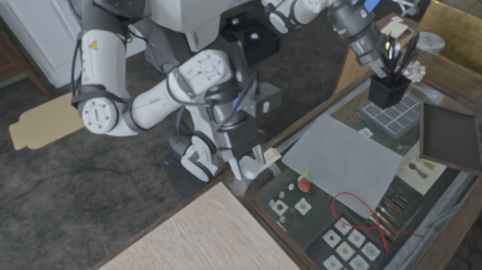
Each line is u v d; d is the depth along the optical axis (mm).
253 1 3334
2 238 1597
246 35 2549
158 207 1719
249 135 606
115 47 592
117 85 602
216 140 1205
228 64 560
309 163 839
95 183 1822
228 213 745
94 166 1903
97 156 1954
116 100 580
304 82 2427
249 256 677
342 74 1751
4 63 1957
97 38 571
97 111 557
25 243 1580
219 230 717
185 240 701
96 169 1888
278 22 839
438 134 902
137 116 573
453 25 1174
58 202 1738
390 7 3254
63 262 1518
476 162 836
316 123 937
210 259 673
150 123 591
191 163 1525
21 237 1601
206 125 1134
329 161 844
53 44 2163
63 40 2193
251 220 733
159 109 574
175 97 564
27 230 1627
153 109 571
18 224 1649
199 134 1213
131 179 1841
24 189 1794
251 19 2718
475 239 1586
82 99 557
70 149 1992
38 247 1567
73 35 2225
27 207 1717
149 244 695
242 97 443
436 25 1227
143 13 627
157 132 2087
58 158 1944
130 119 567
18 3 1854
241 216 740
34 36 2044
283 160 846
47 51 2165
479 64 1176
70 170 1884
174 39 765
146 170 1883
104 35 575
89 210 1706
